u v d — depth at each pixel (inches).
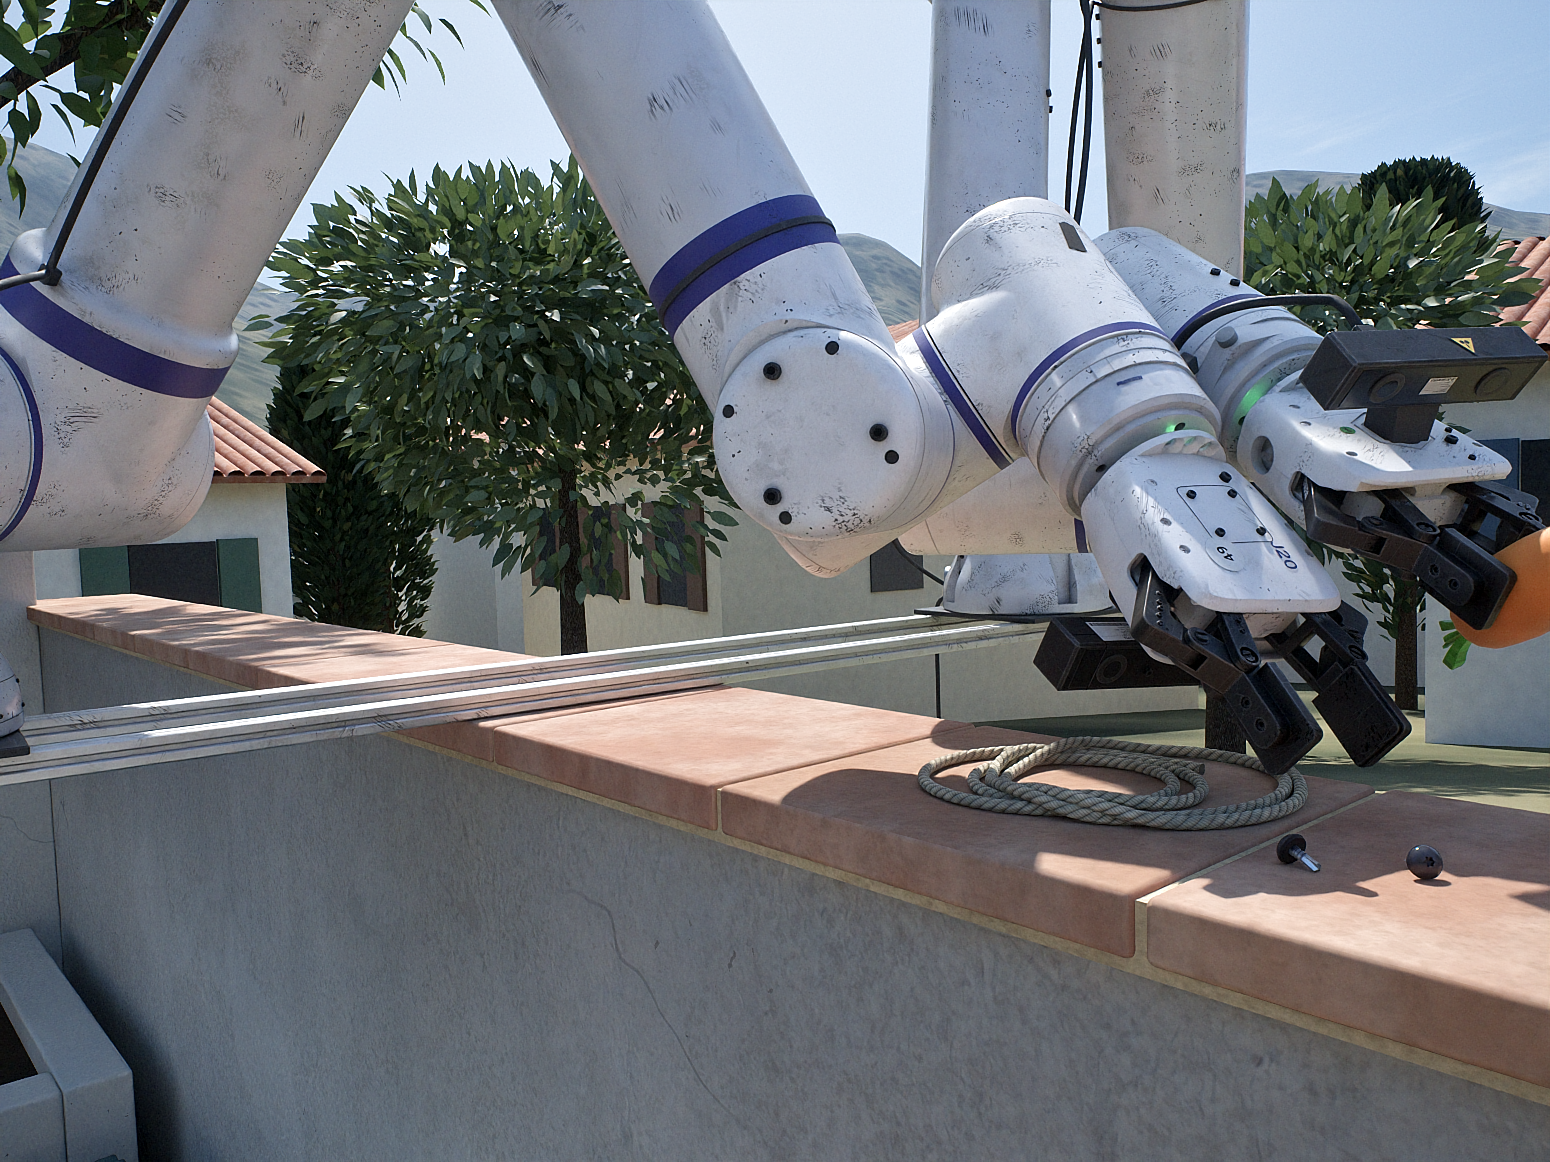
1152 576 21.65
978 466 27.10
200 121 30.46
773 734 32.20
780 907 26.37
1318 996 16.39
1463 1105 15.80
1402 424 23.32
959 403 26.23
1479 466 23.03
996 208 27.56
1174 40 39.87
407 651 54.52
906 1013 23.61
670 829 29.42
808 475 21.12
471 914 38.31
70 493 32.63
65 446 32.05
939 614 54.78
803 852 24.45
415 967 42.05
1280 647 22.62
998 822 22.83
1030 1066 21.32
